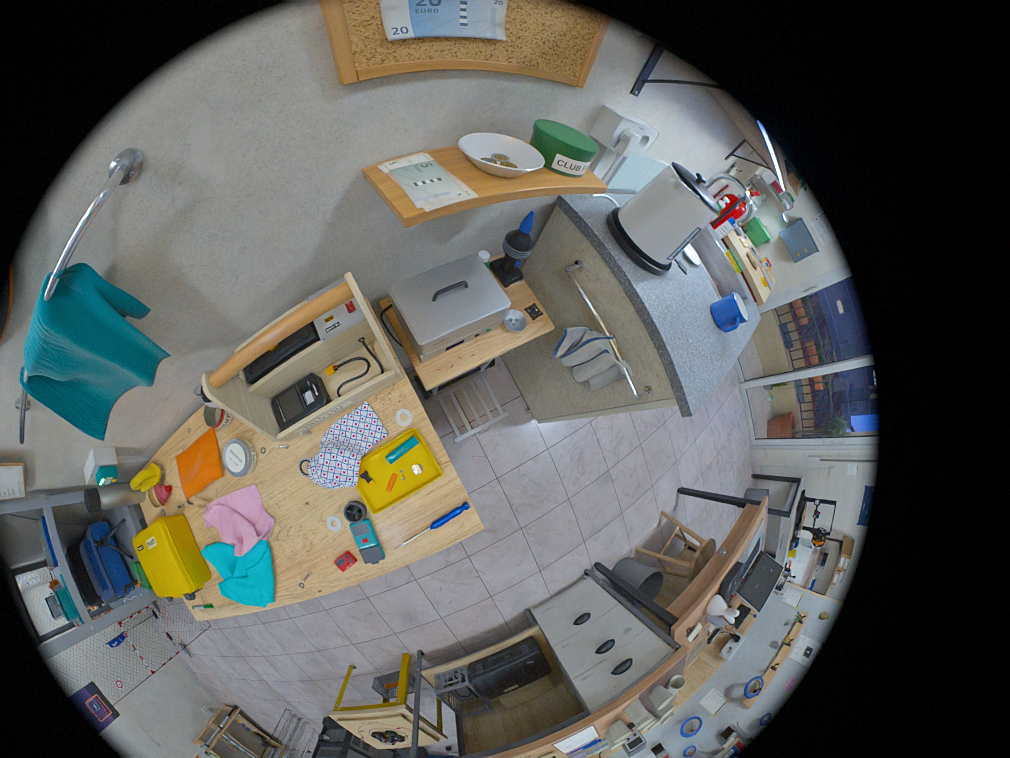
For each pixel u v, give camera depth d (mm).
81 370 96
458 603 1192
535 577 1194
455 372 550
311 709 1149
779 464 797
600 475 1211
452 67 75
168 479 466
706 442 1207
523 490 1212
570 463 1215
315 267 354
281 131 108
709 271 448
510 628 1182
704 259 440
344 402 420
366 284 474
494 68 74
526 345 885
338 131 140
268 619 1190
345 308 372
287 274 332
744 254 386
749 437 1196
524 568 1197
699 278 334
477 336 524
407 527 460
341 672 1173
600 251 357
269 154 129
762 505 471
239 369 285
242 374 372
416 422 467
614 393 550
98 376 128
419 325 430
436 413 1229
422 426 466
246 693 1148
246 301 328
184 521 449
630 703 326
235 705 1107
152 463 436
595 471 1212
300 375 429
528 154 189
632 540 1193
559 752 320
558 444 1219
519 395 1229
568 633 839
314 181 197
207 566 456
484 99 131
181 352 312
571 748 317
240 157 111
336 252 346
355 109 117
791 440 630
